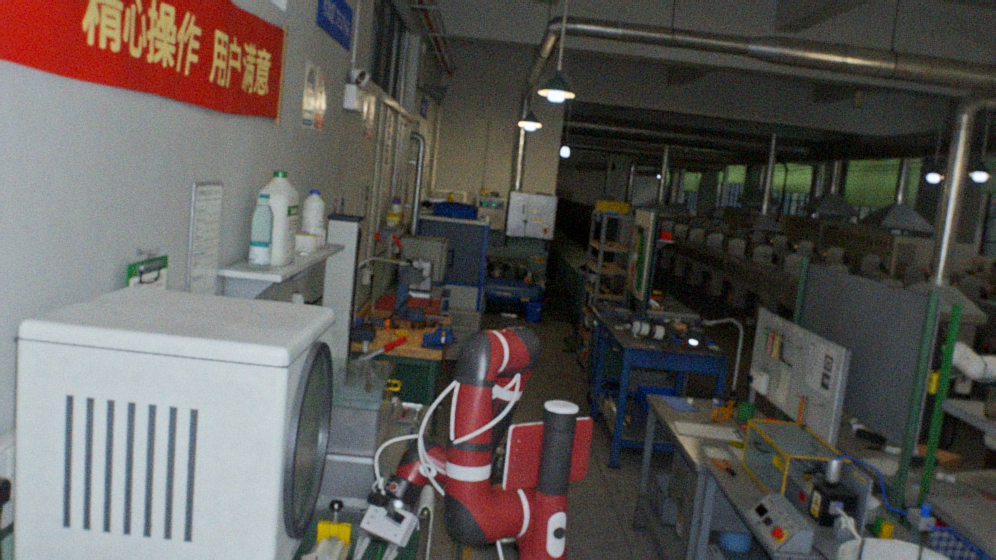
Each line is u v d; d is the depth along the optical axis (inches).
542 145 458.92
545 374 326.45
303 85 129.22
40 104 53.98
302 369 50.56
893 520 117.52
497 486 81.53
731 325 493.20
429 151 413.93
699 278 536.42
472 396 77.06
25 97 52.07
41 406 46.38
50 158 56.06
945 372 114.75
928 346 125.01
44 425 46.52
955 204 259.15
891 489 128.55
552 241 542.61
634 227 309.06
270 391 46.43
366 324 205.23
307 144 136.68
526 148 459.01
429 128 397.99
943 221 261.17
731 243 485.55
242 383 46.35
